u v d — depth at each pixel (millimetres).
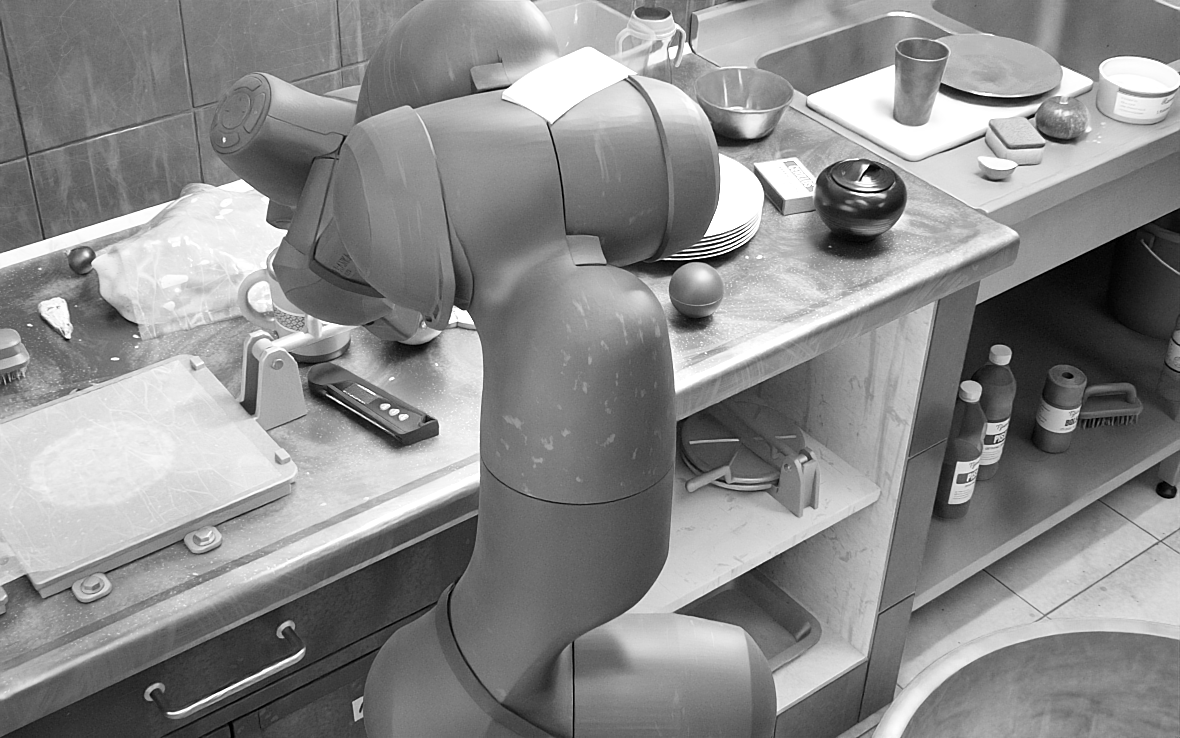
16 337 1650
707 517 2170
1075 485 2718
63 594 1413
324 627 1593
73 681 1352
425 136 813
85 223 1896
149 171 1916
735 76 2207
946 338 2070
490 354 829
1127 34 2671
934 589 2511
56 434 1561
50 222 1867
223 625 1432
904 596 2368
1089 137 2195
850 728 2481
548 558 849
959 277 1928
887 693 2499
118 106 1848
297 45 1959
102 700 1452
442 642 916
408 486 1546
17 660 1345
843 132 2185
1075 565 2803
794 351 1785
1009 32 2749
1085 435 2833
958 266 1918
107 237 1903
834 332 1817
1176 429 2856
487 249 816
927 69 2116
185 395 1619
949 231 1976
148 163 1910
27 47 1743
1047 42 2798
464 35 886
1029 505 2671
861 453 2245
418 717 921
